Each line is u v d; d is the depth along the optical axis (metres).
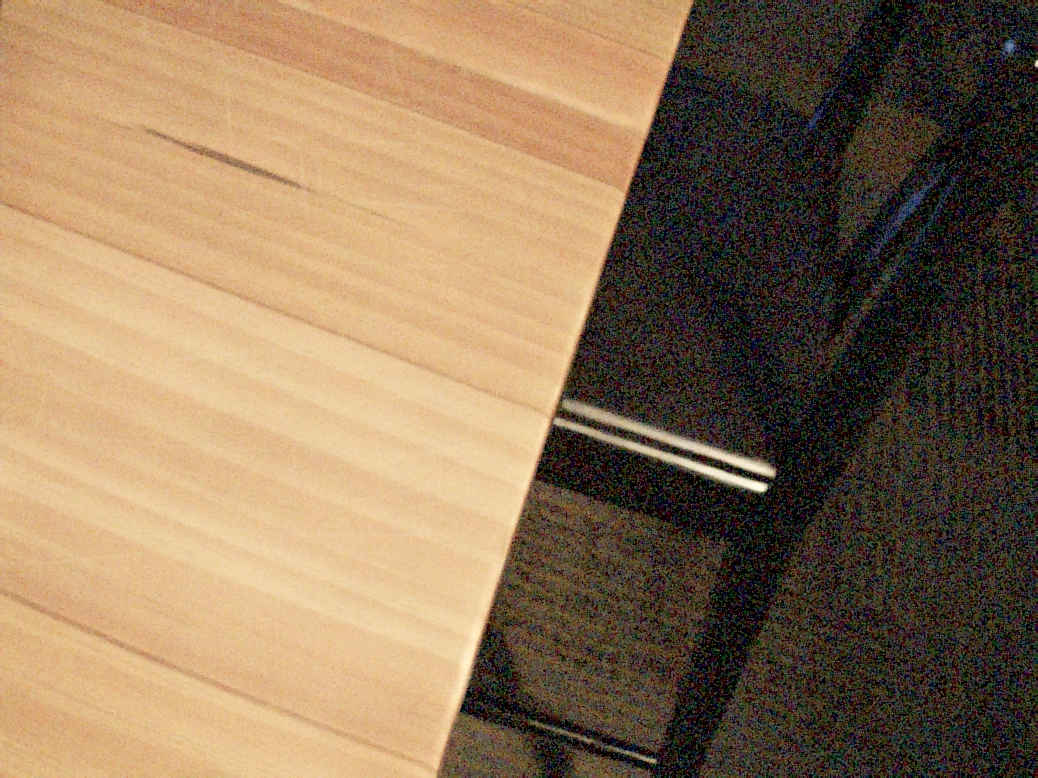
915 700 1.313
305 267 0.311
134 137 0.323
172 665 0.227
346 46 0.383
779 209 0.941
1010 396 1.734
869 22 0.997
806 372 0.825
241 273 0.302
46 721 0.210
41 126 0.314
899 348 0.689
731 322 0.830
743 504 0.778
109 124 0.324
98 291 0.283
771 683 1.270
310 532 0.259
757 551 0.787
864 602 1.386
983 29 2.620
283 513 0.259
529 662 1.196
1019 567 1.505
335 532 0.261
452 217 0.342
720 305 0.839
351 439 0.279
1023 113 0.578
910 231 0.858
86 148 0.314
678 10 0.468
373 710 0.236
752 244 0.898
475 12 0.421
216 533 0.250
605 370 0.763
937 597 1.427
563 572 1.283
